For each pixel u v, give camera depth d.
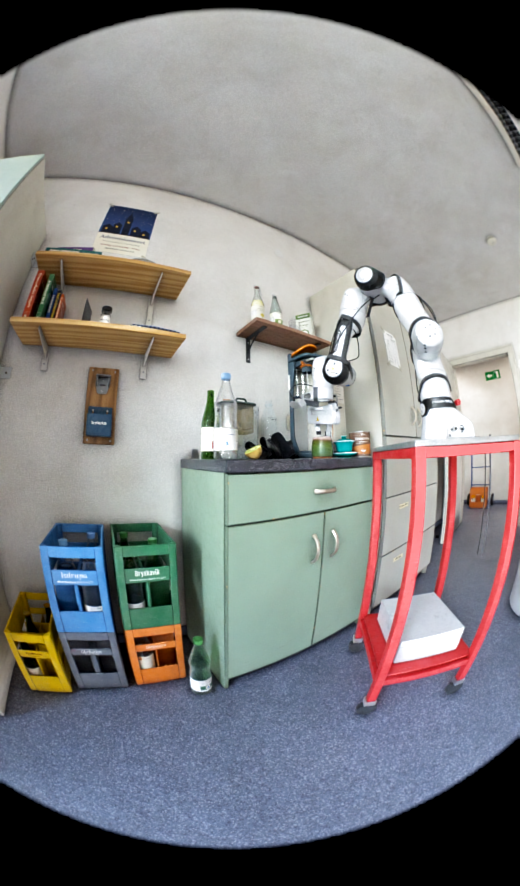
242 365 1.340
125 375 1.066
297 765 0.250
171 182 1.166
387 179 0.945
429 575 1.337
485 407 2.986
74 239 0.967
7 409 0.815
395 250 1.625
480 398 3.072
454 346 2.440
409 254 1.619
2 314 0.708
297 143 0.838
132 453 1.050
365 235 1.546
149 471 1.075
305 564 0.836
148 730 0.396
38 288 0.736
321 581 0.866
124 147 0.810
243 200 1.359
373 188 1.063
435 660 0.414
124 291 1.086
